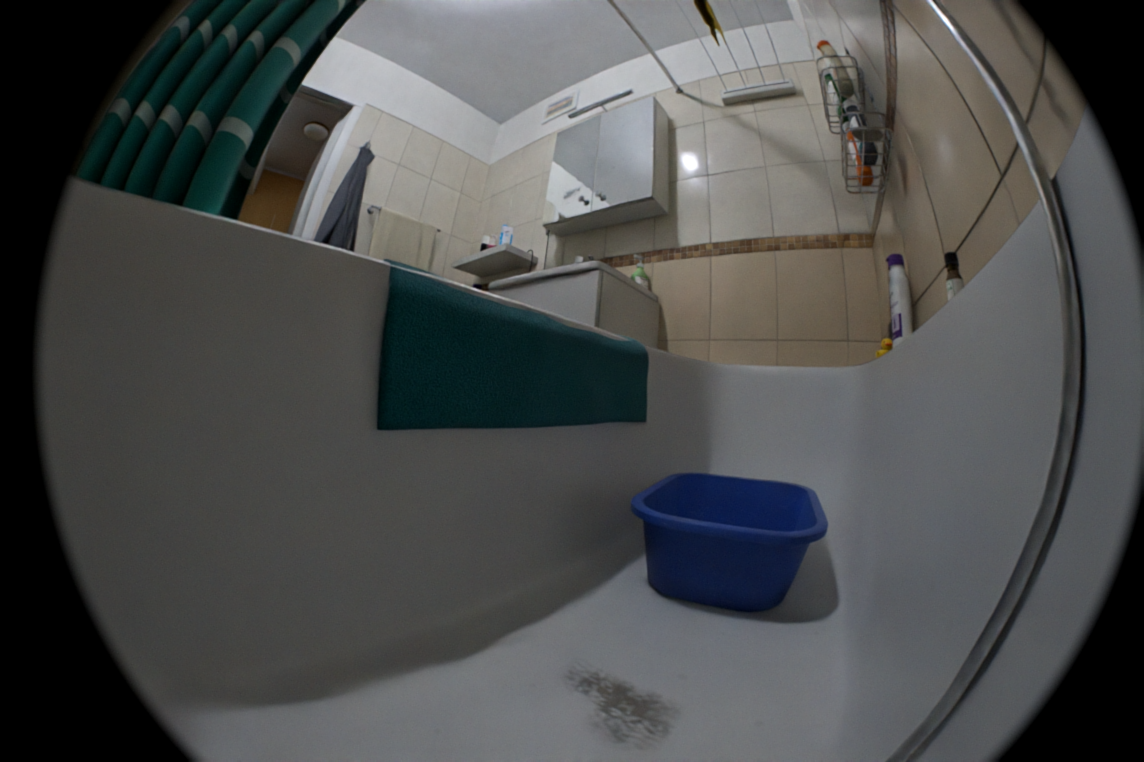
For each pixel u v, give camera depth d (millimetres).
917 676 104
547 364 549
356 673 202
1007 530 86
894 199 543
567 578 508
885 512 391
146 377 113
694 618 410
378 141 1565
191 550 127
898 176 471
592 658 321
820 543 625
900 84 281
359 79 1329
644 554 633
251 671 117
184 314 151
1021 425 97
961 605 104
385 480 334
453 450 415
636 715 226
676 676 287
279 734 74
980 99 101
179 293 143
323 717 126
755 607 407
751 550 410
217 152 171
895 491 372
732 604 421
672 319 1345
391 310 337
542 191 1882
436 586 354
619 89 1645
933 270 386
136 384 102
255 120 206
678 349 1319
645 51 1531
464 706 212
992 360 145
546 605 427
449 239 2102
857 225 938
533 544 503
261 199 2263
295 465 250
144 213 86
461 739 168
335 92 1227
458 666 270
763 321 1137
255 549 191
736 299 1201
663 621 406
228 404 195
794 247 1081
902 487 344
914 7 105
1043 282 70
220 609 129
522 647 328
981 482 139
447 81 1770
